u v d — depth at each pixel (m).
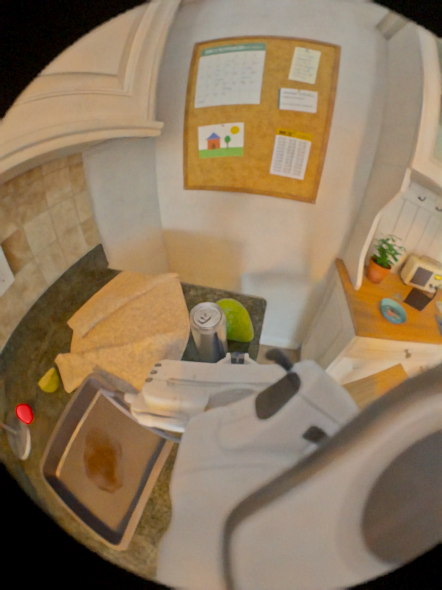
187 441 0.080
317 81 0.367
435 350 0.583
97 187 0.414
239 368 0.194
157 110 0.488
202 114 0.513
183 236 0.938
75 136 0.099
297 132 0.537
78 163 0.284
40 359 0.230
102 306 0.389
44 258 0.273
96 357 0.283
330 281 0.970
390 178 0.442
